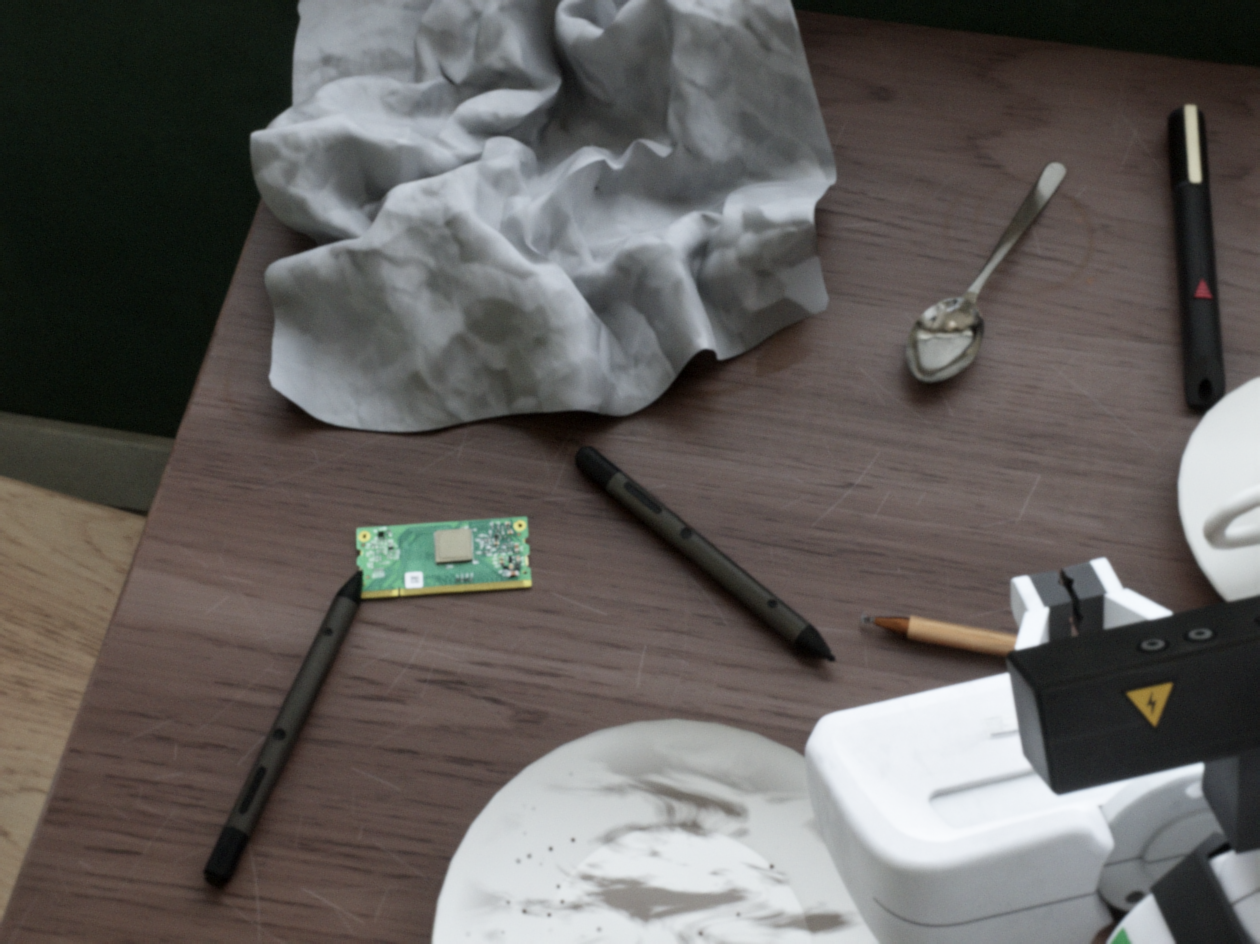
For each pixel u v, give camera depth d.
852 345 0.962
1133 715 0.561
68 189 1.472
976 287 0.961
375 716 0.870
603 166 0.978
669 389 0.952
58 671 1.202
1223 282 0.976
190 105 1.375
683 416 0.944
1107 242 0.990
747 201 0.950
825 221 1.000
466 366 0.936
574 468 0.931
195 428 0.946
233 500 0.926
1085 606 0.747
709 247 0.949
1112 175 1.011
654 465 0.931
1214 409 0.920
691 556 0.898
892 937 0.678
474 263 0.926
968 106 1.036
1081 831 0.651
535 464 0.932
